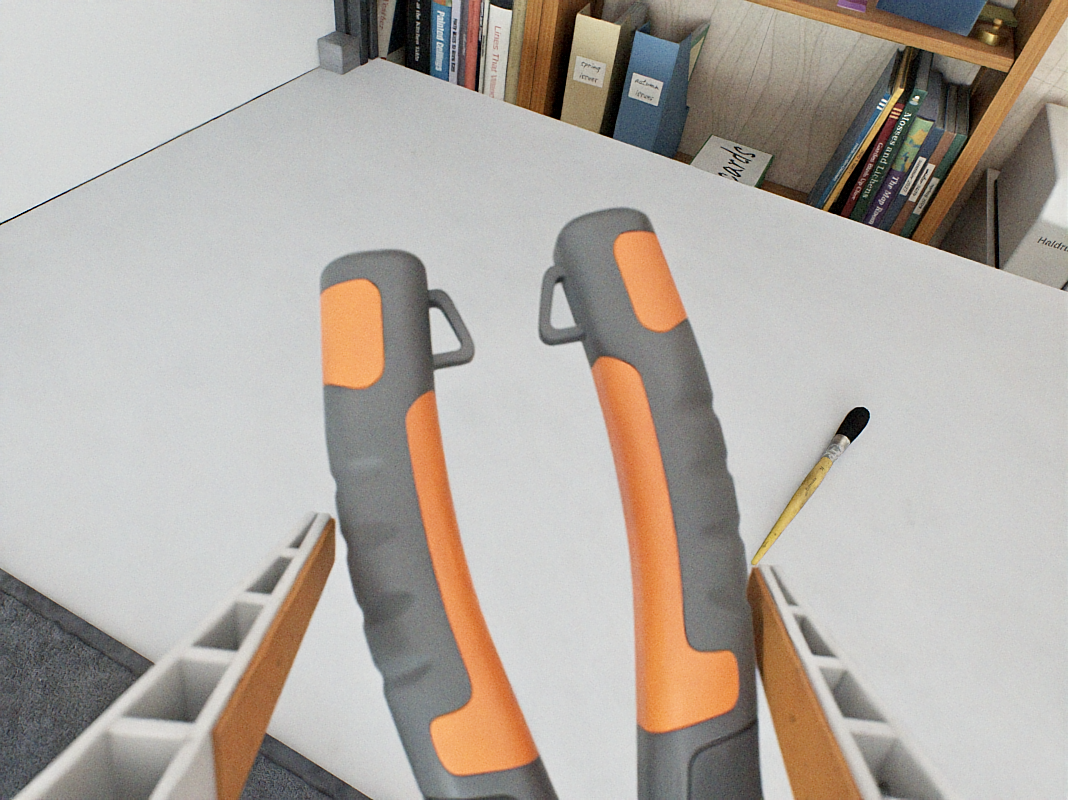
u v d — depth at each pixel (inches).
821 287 30.29
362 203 30.02
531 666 17.52
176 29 29.46
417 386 4.88
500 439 22.28
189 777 3.16
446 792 4.33
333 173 31.27
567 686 17.30
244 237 27.41
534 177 33.32
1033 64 44.14
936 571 21.08
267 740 15.50
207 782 3.39
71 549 18.03
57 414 20.74
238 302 24.92
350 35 37.81
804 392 25.64
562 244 5.25
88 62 26.67
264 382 22.59
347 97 36.16
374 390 4.81
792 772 4.16
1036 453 25.07
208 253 26.49
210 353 23.12
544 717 16.74
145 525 18.72
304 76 37.06
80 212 27.10
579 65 55.52
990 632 19.92
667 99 54.99
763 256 31.33
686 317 5.23
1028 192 46.95
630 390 4.91
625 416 4.92
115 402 21.30
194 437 20.81
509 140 35.41
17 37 24.18
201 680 3.76
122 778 3.38
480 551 19.49
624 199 33.05
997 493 23.53
